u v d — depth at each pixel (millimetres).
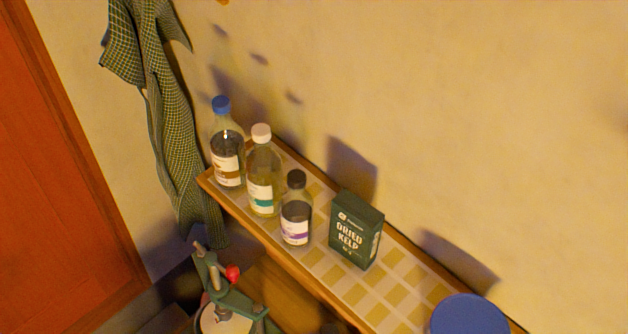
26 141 1390
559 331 931
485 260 966
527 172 778
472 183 875
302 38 976
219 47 1212
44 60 1222
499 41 687
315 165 1208
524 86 699
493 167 821
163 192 1801
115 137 1508
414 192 1001
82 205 1663
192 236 2082
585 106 653
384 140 976
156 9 1171
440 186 937
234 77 1242
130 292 2047
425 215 1018
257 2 1012
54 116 1390
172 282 2160
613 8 566
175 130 1384
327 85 1004
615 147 656
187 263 2160
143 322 2174
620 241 730
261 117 1260
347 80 953
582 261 800
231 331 1423
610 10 569
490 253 944
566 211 768
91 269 1868
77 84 1321
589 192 721
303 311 1598
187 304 2355
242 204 1139
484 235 928
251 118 1299
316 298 1619
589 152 686
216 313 1374
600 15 579
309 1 905
